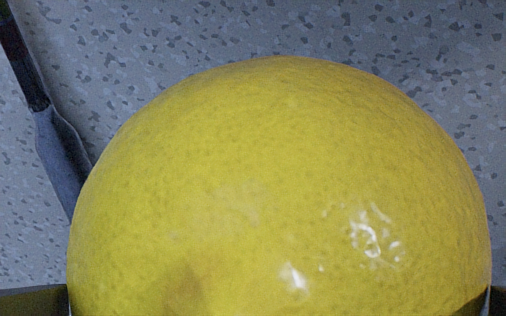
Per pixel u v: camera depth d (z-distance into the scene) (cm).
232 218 15.4
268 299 14.9
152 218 15.9
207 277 15.1
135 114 17.7
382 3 32.8
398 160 15.7
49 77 40.1
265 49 35.6
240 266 15.1
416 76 34.3
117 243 16.2
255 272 15.0
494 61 32.9
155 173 16.1
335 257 15.2
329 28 34.1
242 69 17.3
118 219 16.3
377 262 15.2
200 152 15.8
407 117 16.6
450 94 34.4
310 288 15.1
